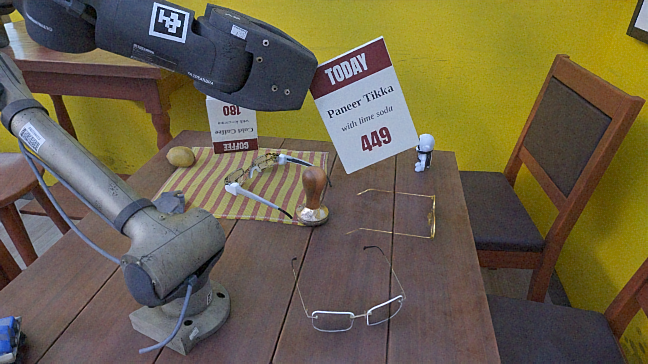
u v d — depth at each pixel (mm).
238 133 922
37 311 553
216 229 514
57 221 1304
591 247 1340
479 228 1214
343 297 580
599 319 931
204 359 494
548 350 860
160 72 1056
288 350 506
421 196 805
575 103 1146
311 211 716
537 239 1174
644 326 1045
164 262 454
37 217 2011
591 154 1050
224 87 432
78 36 388
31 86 1206
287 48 425
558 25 1339
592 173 1038
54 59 1101
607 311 950
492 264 1224
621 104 972
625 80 1236
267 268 628
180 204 752
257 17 1482
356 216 746
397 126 510
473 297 583
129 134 1832
